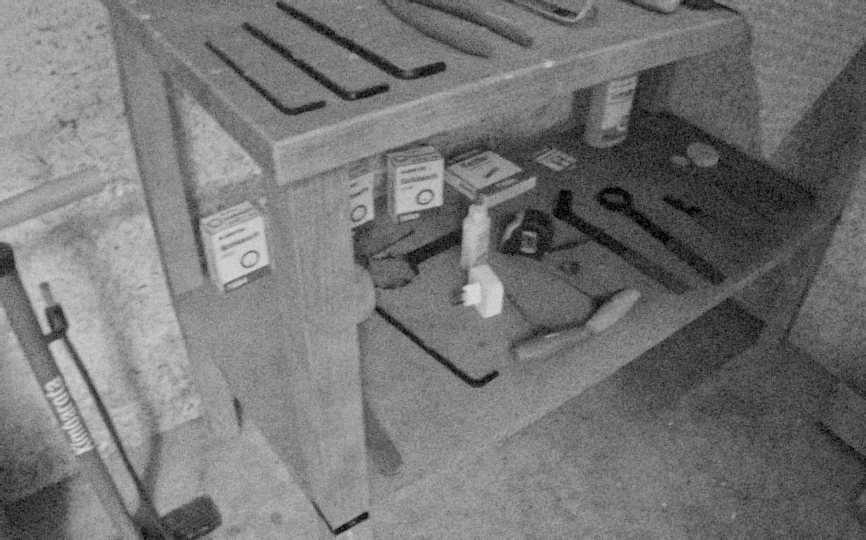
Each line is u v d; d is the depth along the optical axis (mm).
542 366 922
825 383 1383
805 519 1138
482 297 968
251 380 883
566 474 1210
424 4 579
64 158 857
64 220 905
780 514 1147
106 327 1042
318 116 426
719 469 1222
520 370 916
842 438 1227
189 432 1239
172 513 1096
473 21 554
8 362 956
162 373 1163
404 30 536
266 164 421
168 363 1160
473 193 1192
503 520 1139
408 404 867
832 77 784
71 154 861
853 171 1156
